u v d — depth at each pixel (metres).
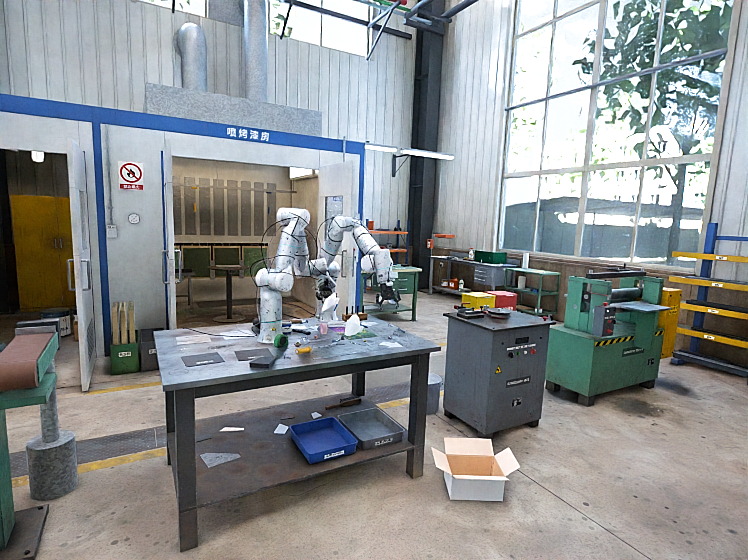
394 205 10.017
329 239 2.877
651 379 4.289
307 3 8.509
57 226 6.511
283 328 2.664
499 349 3.073
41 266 6.478
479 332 3.139
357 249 5.830
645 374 4.219
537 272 6.935
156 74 7.340
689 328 5.211
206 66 7.068
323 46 8.757
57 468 2.348
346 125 9.155
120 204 4.537
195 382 1.899
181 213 7.472
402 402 3.777
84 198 4.121
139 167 4.573
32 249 6.397
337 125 9.057
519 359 3.193
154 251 4.757
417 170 10.058
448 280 9.583
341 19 8.743
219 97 5.129
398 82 9.613
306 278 7.835
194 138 4.791
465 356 3.283
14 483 2.474
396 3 8.016
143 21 7.131
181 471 1.963
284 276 2.426
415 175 10.116
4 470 1.997
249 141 5.082
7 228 6.625
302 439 2.652
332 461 2.429
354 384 3.328
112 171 4.461
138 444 2.936
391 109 9.624
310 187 7.489
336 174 5.077
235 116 5.246
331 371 2.294
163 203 4.729
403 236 10.262
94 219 4.444
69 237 6.596
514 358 3.165
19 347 1.927
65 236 6.570
